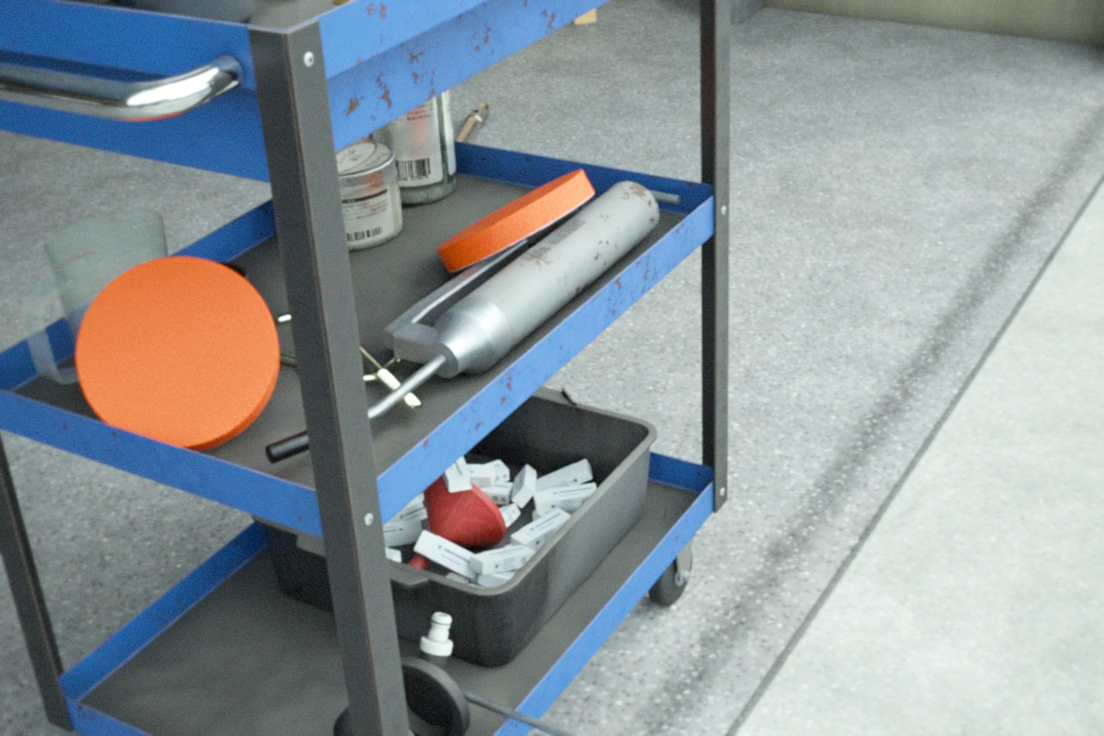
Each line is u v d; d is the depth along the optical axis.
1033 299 2.251
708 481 1.633
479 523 1.520
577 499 1.596
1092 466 1.859
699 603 1.668
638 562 1.542
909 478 1.858
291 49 0.867
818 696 1.528
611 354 2.169
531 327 1.264
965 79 3.110
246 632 1.475
